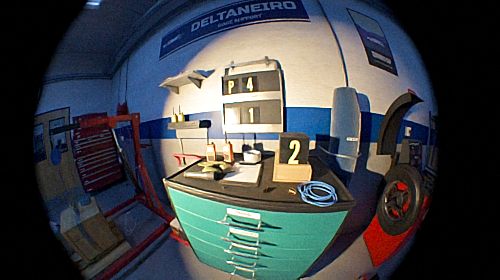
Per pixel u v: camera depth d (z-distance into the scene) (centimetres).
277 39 68.2
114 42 114.6
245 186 45.9
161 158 136.7
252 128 86.7
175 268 61.9
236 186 46.3
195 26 85.1
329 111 68.5
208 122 102.1
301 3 48.2
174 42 96.9
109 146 170.6
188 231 54.1
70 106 75.9
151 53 112.3
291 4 52.1
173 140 121.7
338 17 40.1
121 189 174.8
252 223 37.2
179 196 47.5
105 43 96.3
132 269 40.6
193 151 114.5
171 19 91.7
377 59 36.8
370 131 56.9
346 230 74.3
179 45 95.7
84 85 102.3
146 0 60.1
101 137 162.4
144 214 126.6
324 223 28.2
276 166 46.9
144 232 95.3
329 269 44.5
